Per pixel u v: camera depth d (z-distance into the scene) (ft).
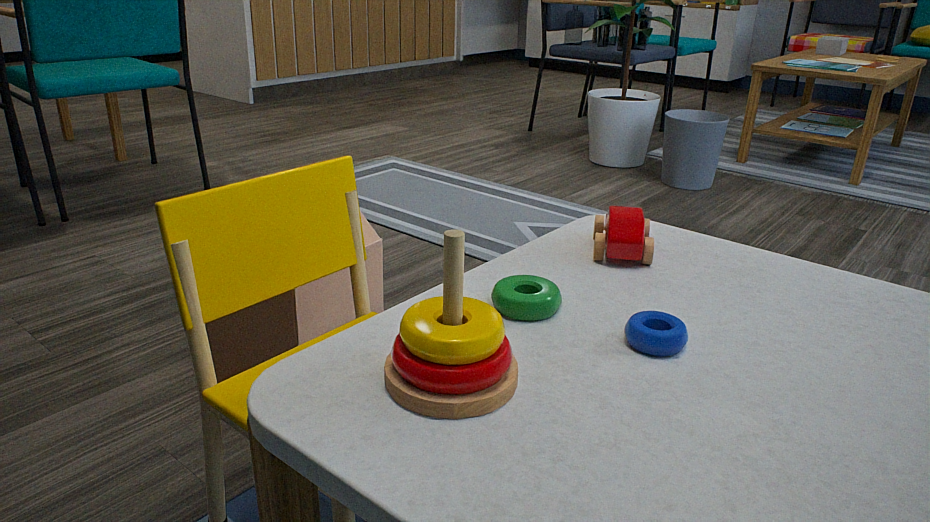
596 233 2.621
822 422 1.726
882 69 9.703
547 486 1.498
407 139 11.346
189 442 4.171
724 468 1.561
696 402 1.798
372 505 1.458
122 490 3.778
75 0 7.014
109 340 5.254
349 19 15.054
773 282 2.496
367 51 15.636
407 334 1.740
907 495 1.486
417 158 10.269
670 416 1.740
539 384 1.862
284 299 3.999
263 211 3.167
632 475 1.535
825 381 1.900
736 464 1.575
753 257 2.709
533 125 12.521
